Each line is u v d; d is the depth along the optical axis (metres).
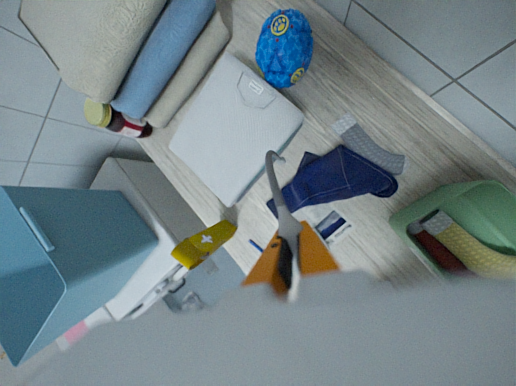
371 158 0.306
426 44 0.194
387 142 0.308
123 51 0.263
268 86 0.292
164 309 1.582
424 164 0.295
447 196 0.245
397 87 0.258
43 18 0.259
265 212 0.394
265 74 0.292
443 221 0.272
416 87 0.241
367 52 0.254
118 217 0.517
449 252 0.283
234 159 0.326
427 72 0.216
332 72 0.322
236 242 0.426
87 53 0.247
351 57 0.284
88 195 0.497
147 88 0.325
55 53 0.260
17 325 0.492
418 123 0.277
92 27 0.234
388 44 0.228
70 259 0.356
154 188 0.676
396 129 0.301
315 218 0.360
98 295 0.499
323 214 0.354
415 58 0.215
